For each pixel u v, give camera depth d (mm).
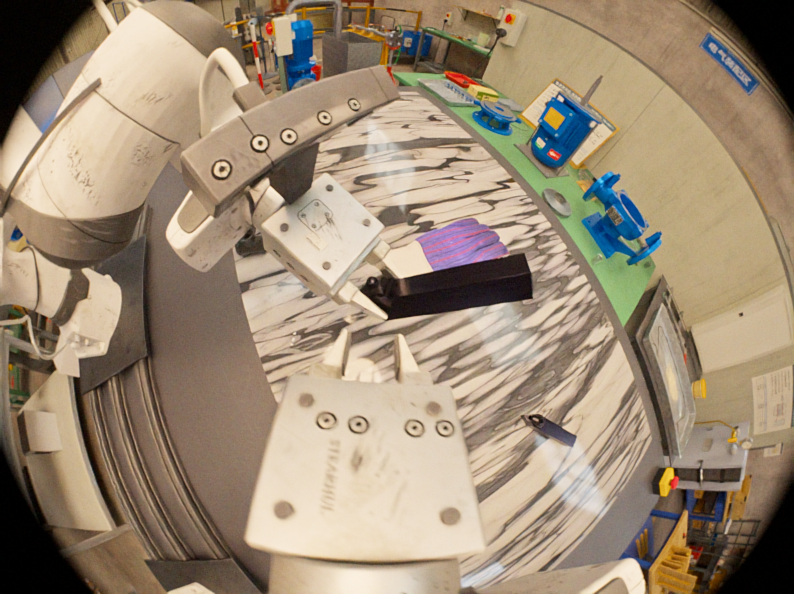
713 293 485
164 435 228
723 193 315
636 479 330
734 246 333
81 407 537
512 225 521
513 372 390
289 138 74
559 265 507
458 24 2088
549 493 310
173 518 173
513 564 242
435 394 90
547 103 558
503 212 532
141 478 167
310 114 78
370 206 467
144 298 303
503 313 430
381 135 572
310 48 762
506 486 311
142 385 237
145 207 346
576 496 309
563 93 524
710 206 400
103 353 213
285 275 385
